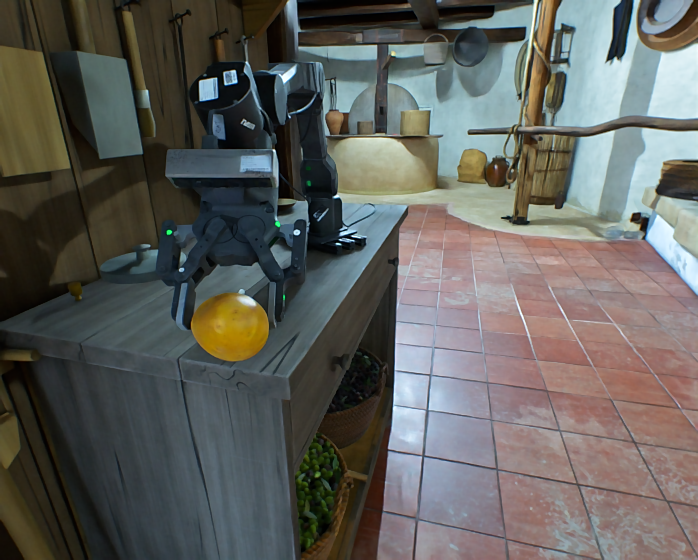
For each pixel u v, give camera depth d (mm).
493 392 1764
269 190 396
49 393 674
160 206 970
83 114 708
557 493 1287
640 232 3935
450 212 5123
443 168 8332
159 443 638
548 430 1547
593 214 4867
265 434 564
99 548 808
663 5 3677
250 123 385
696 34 3555
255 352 321
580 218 4714
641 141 4171
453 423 1590
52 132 643
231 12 1181
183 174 331
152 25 899
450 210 5233
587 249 3629
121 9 817
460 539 1152
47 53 683
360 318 953
